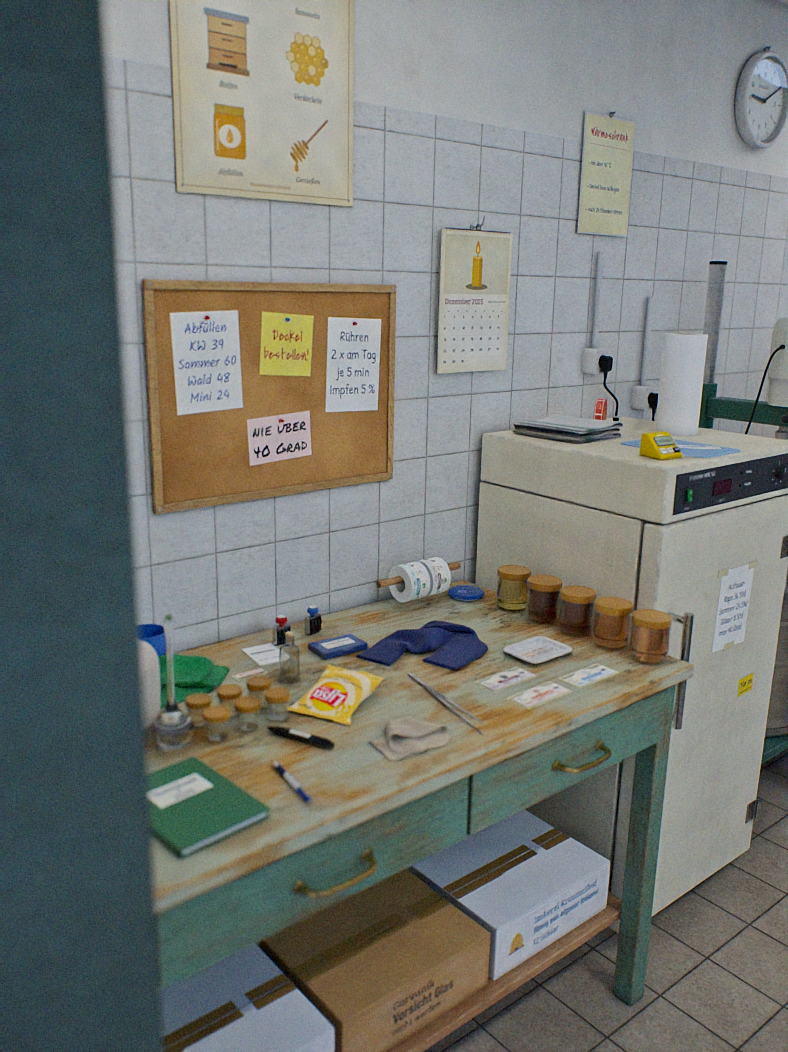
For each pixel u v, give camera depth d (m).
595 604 1.990
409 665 1.882
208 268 1.800
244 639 2.003
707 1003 2.116
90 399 0.709
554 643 1.983
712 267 2.746
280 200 1.866
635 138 2.534
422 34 2.008
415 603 2.253
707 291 2.775
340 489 2.127
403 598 2.169
